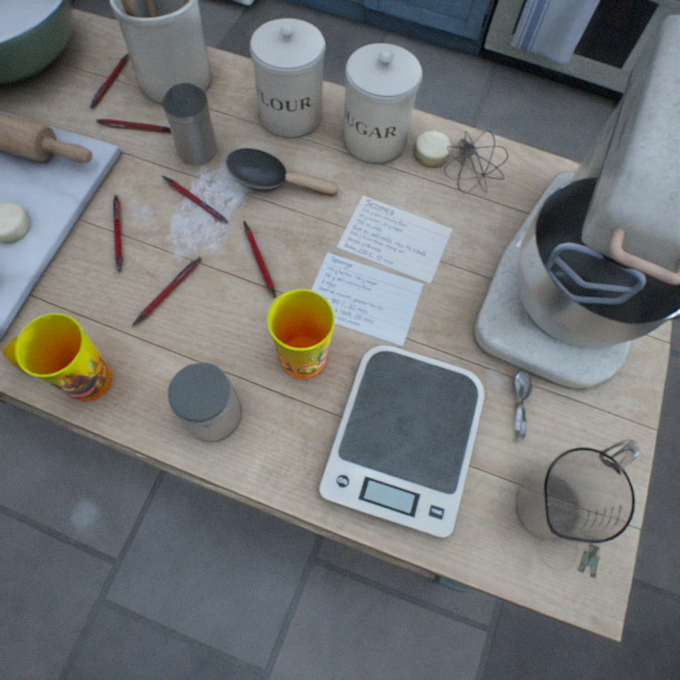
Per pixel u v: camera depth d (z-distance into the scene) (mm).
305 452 728
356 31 2302
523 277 683
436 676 1386
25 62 880
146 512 1516
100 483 1539
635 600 1474
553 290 629
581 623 658
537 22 1908
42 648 1368
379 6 2153
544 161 939
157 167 899
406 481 698
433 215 884
